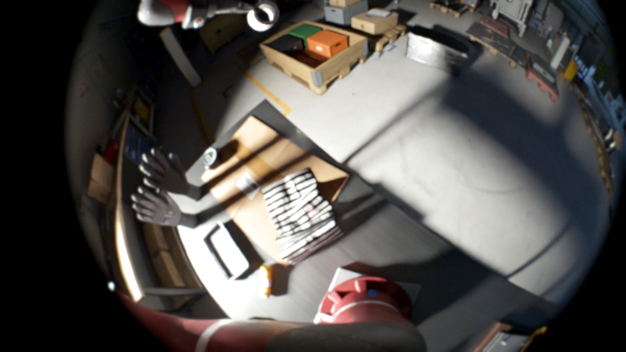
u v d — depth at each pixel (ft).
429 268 1.025
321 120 5.634
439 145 4.835
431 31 6.527
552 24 8.536
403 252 1.138
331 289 0.951
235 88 7.058
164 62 12.835
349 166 4.728
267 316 0.812
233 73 7.808
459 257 1.023
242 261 1.102
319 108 5.915
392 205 1.368
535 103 5.429
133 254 1.448
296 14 11.520
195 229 1.237
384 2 11.935
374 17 7.317
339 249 1.198
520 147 4.390
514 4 7.887
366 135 5.217
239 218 1.334
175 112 6.841
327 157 1.658
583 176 2.675
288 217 1.340
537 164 3.886
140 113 5.293
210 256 1.048
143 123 5.220
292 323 0.243
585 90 5.350
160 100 7.969
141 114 5.379
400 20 9.640
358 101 5.960
